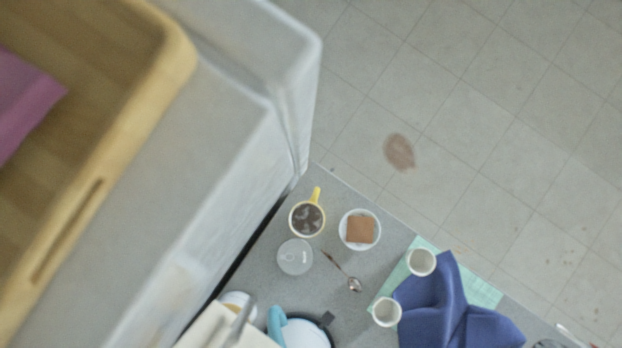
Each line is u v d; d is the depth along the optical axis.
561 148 2.031
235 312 0.961
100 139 0.274
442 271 1.084
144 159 0.321
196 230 0.340
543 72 2.046
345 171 2.024
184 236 0.321
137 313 0.335
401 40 2.051
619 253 2.012
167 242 0.319
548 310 2.000
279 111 0.418
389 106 2.038
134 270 0.318
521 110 2.038
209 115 0.323
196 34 0.340
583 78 2.045
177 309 0.591
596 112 2.039
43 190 0.312
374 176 2.024
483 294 1.098
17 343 0.315
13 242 0.310
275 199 1.049
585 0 2.061
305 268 1.066
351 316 1.098
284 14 0.333
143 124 0.298
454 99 2.040
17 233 0.311
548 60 2.048
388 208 2.018
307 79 0.365
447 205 2.019
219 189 0.323
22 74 0.289
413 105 2.038
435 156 2.028
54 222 0.272
